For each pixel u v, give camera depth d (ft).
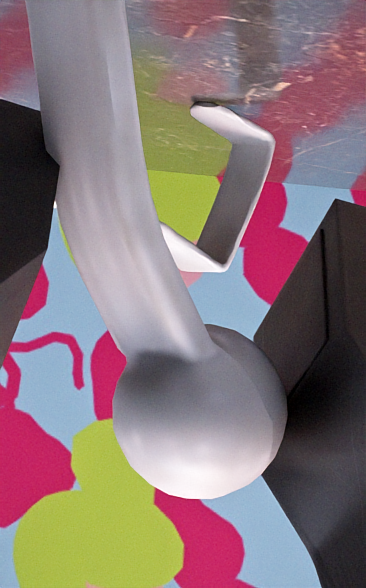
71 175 0.450
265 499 1.762
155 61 1.167
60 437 1.821
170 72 1.203
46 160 0.452
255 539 1.760
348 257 0.473
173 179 1.821
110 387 1.814
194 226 1.810
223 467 0.451
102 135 0.431
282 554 1.752
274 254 1.786
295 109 1.296
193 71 1.187
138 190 0.432
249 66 1.141
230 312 1.791
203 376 0.448
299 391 0.475
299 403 0.475
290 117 1.339
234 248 1.313
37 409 1.830
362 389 0.445
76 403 1.821
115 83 0.427
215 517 1.773
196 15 0.998
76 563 1.803
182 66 1.173
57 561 1.808
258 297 1.786
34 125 0.462
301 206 1.785
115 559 1.793
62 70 0.442
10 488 1.828
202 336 0.449
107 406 1.812
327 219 0.495
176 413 0.446
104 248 0.448
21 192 0.438
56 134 0.451
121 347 0.474
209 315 1.796
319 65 1.106
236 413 0.447
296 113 1.315
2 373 1.844
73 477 1.813
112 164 0.430
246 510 1.766
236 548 1.764
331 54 1.064
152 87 1.278
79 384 1.822
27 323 1.843
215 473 0.452
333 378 0.457
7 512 1.826
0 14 1.072
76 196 0.450
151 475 0.461
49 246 1.846
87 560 1.800
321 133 1.404
